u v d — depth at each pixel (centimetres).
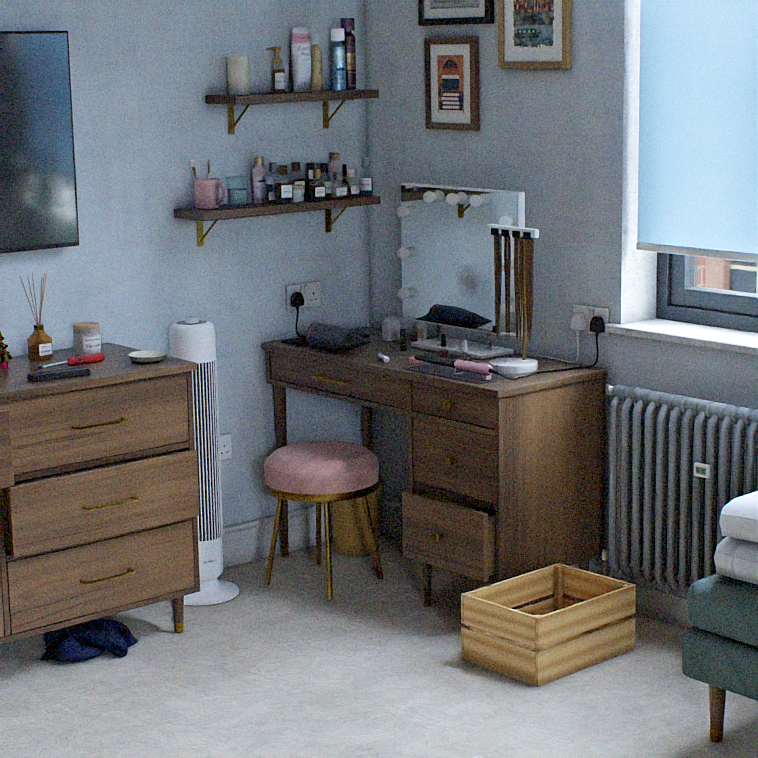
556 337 548.3
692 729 446.4
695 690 472.8
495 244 531.8
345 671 491.4
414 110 584.7
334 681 484.0
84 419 488.4
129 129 543.2
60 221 525.3
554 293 546.3
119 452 497.6
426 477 533.0
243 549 593.9
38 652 511.4
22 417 475.4
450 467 523.7
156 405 503.7
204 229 566.9
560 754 432.3
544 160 541.5
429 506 526.1
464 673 488.3
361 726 452.1
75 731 452.3
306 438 607.4
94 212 539.1
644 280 530.7
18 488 473.1
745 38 481.9
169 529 512.8
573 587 517.7
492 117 556.5
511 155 552.3
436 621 532.0
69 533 485.7
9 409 472.4
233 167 571.1
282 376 583.2
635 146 519.5
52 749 441.1
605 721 452.5
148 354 517.7
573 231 536.2
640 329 517.2
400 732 447.7
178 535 515.3
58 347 537.4
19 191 514.9
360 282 613.7
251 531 595.1
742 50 483.2
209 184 550.9
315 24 584.9
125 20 536.8
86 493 487.5
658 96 508.5
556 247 542.8
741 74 484.6
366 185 589.3
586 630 488.1
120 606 505.6
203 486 548.1
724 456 484.3
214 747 440.4
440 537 521.1
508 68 544.9
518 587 510.0
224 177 569.3
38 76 513.8
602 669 489.5
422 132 583.1
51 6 519.7
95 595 499.0
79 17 526.3
